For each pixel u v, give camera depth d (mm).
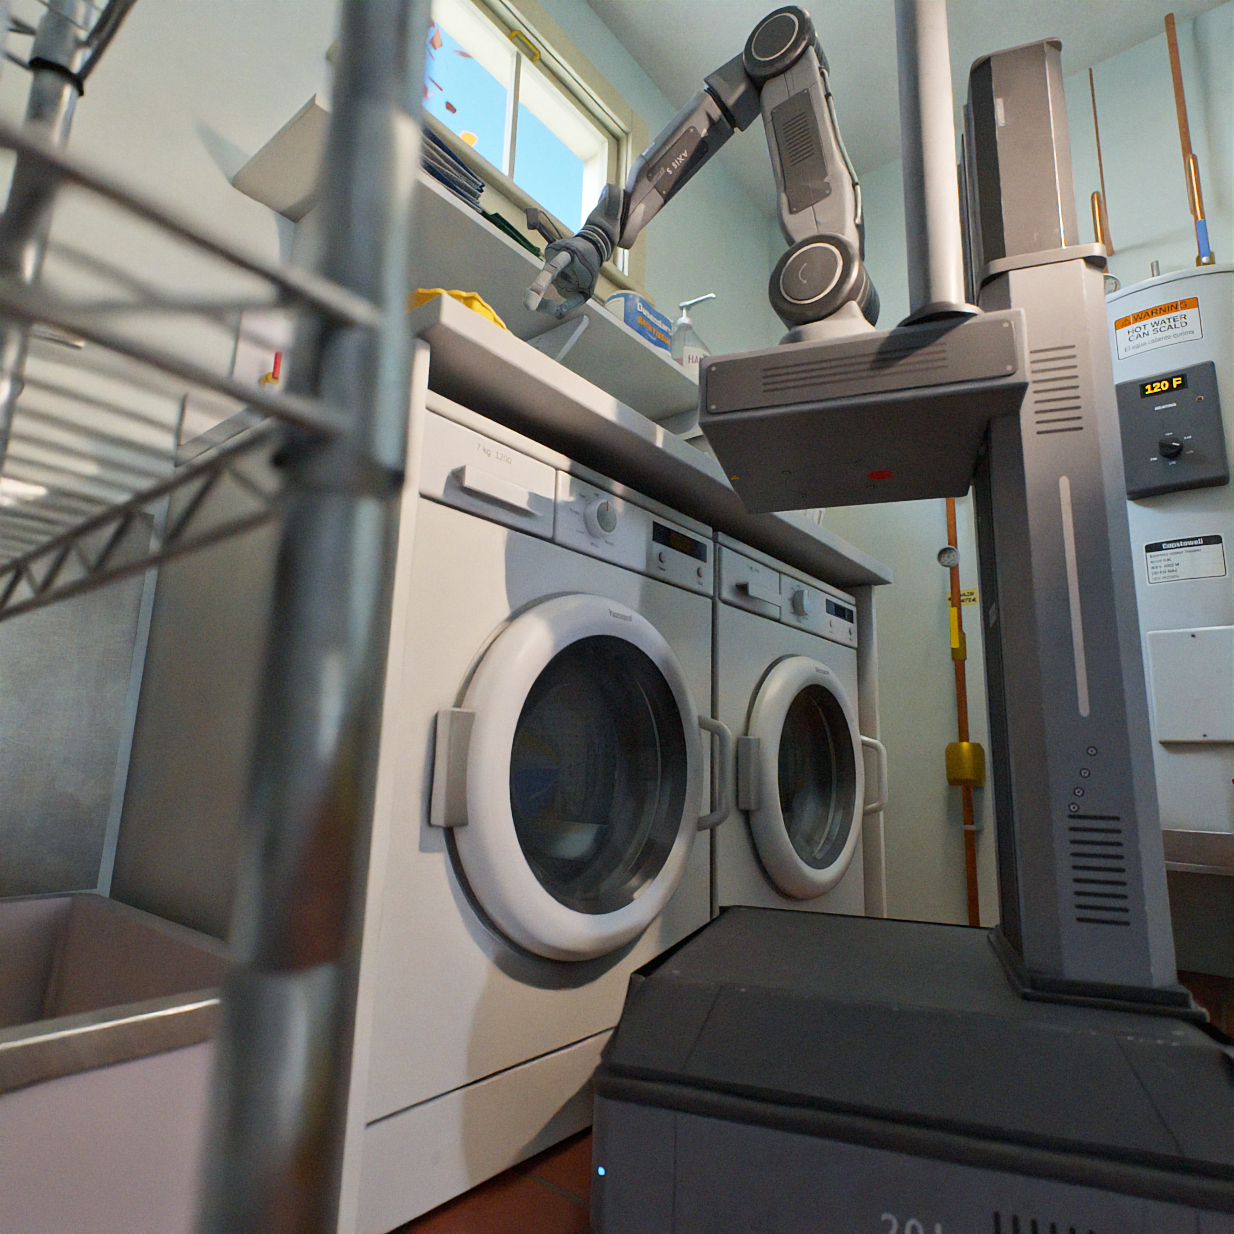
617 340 1707
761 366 781
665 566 1143
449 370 844
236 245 149
